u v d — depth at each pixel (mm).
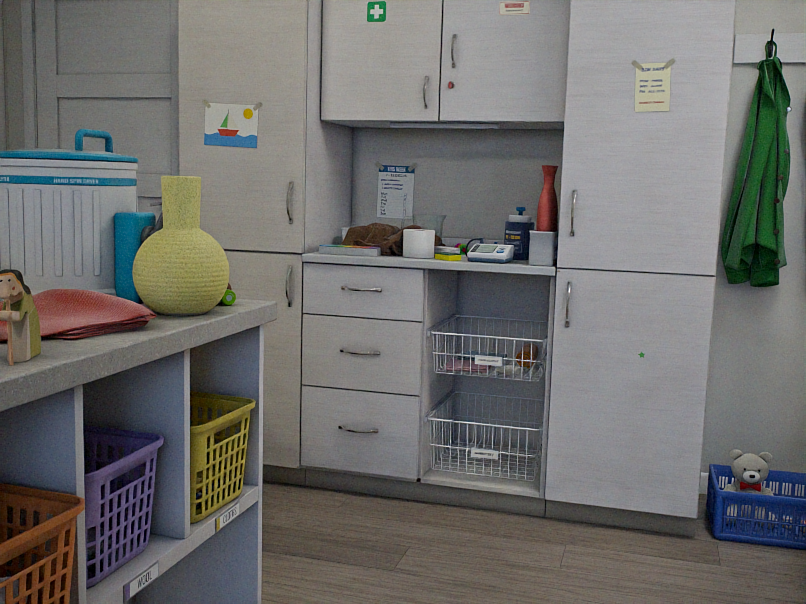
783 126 3074
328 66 3239
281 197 3199
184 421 1488
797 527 3058
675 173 2809
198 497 1648
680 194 2812
